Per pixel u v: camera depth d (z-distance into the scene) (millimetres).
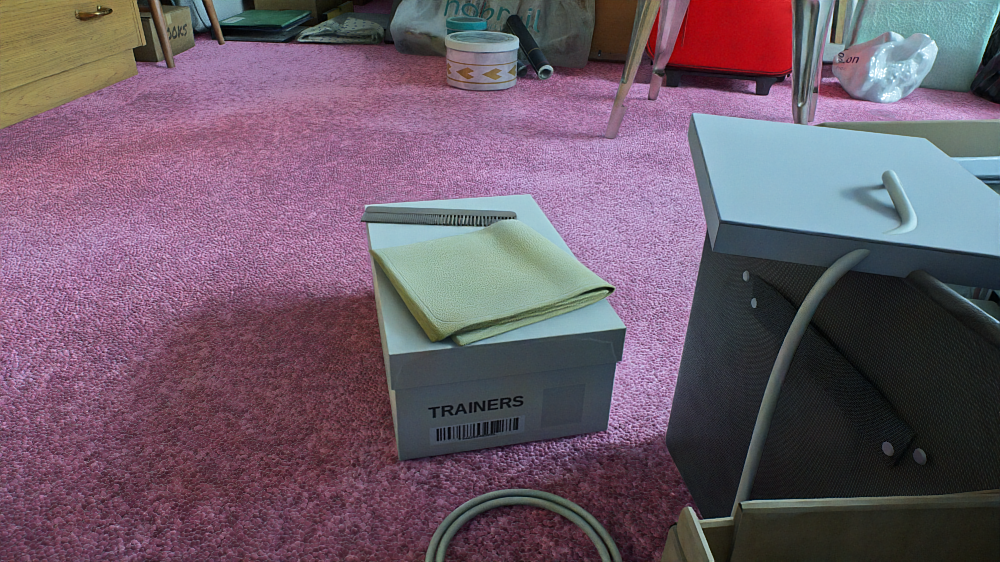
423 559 511
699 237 1030
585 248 985
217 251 944
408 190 1162
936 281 298
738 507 145
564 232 1031
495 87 1784
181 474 581
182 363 718
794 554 149
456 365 556
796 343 322
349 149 1339
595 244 998
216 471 585
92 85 1656
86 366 707
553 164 1301
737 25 1728
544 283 621
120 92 1675
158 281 867
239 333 769
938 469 298
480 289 609
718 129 450
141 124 1447
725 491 503
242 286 861
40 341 744
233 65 1977
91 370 701
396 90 1767
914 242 304
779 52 1737
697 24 1753
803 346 381
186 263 912
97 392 673
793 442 410
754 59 1765
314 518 544
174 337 757
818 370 369
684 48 1798
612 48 2136
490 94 1760
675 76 1864
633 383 710
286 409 657
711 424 521
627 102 1728
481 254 669
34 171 1192
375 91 1756
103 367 707
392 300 608
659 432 643
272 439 621
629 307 843
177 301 825
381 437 627
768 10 1690
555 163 1306
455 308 576
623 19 2160
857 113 1691
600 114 1620
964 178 392
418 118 1545
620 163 1314
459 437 600
